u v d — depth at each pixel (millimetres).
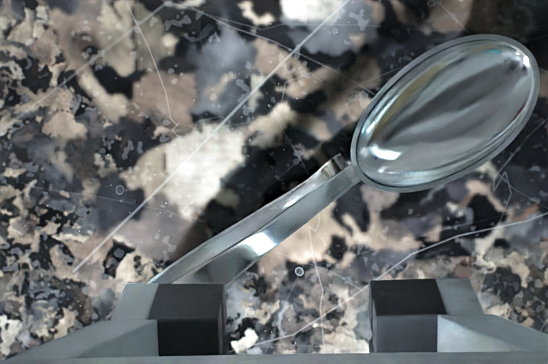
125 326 151
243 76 243
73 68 241
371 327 166
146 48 242
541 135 246
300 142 245
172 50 242
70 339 147
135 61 242
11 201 243
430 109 237
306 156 245
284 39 243
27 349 246
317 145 245
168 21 241
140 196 244
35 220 244
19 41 240
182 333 155
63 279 245
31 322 246
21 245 244
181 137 243
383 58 244
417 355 120
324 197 228
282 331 248
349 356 120
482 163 231
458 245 248
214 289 165
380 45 244
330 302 248
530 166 247
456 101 236
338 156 244
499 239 248
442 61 233
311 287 247
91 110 242
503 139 232
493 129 234
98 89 242
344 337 249
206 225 245
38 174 243
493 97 235
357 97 244
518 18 244
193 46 242
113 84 242
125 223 245
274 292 247
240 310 247
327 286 247
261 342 248
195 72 242
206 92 243
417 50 244
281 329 248
